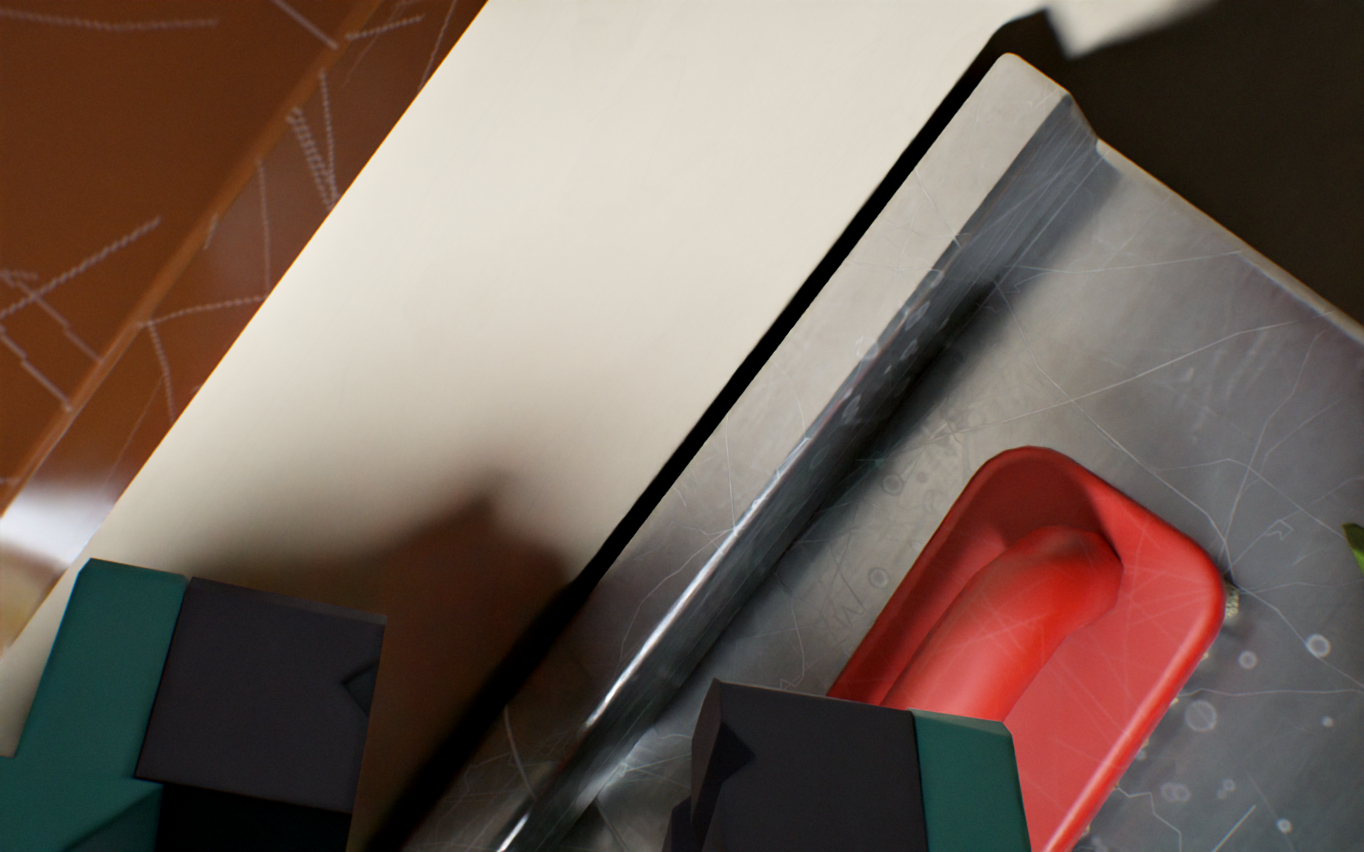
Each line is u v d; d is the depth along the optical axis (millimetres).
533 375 488
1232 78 765
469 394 470
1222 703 570
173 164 339
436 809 577
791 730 124
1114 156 592
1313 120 891
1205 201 839
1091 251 590
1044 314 592
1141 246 587
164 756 112
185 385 358
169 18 342
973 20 555
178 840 113
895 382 584
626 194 469
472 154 411
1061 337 590
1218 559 574
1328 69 859
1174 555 539
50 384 340
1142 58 676
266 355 399
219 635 120
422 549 499
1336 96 896
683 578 567
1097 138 591
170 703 115
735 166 501
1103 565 525
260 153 336
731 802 118
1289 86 830
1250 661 569
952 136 562
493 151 416
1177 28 684
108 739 112
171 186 338
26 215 344
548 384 497
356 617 124
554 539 555
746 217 523
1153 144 741
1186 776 570
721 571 570
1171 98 725
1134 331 585
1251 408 576
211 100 338
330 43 334
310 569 463
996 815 121
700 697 604
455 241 426
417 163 398
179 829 112
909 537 594
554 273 466
